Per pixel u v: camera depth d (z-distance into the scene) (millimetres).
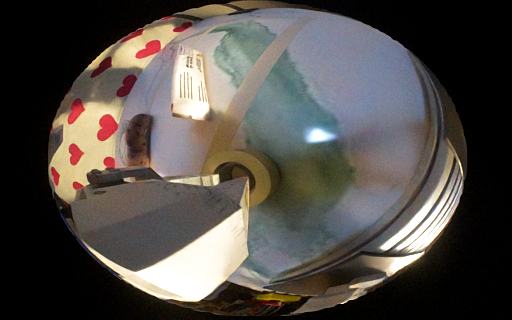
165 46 180
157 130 174
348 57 72
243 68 113
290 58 94
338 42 67
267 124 114
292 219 117
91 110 155
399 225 50
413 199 58
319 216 107
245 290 1867
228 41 112
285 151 112
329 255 103
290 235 120
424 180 53
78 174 173
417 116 59
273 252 131
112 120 245
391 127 75
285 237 122
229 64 118
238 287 1901
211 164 116
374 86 72
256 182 103
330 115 94
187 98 102
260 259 141
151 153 188
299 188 111
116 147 278
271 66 102
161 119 168
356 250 78
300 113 102
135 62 166
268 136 115
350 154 93
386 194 82
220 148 134
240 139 125
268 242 131
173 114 95
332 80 86
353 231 95
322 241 107
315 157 103
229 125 127
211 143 137
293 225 117
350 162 94
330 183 101
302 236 115
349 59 72
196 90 111
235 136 126
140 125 160
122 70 154
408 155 71
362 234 89
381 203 84
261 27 90
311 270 97
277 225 123
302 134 105
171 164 168
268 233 129
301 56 89
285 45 91
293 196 114
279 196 119
